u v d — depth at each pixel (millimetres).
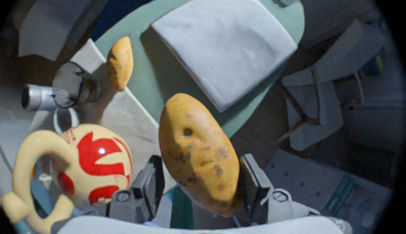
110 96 276
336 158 1355
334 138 1336
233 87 278
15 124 579
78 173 139
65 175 133
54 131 265
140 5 820
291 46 284
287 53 284
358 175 1457
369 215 255
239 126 299
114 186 170
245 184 88
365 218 268
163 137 98
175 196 935
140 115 283
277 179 1019
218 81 275
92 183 147
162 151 98
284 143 1267
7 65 806
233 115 297
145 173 80
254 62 279
